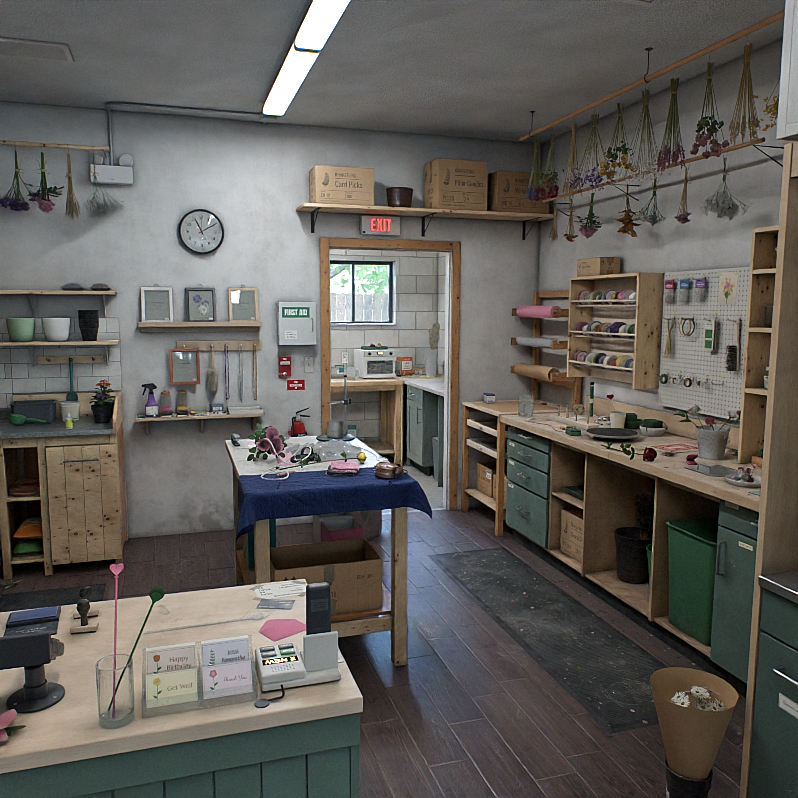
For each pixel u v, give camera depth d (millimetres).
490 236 5646
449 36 3428
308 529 5317
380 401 7921
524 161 5655
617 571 4066
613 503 4137
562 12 3145
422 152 5400
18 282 4696
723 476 3198
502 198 5326
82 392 4893
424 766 2579
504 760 2615
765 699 2030
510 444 4955
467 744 2709
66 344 4637
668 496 3487
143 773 1247
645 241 4489
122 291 4891
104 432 4372
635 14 3164
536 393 5836
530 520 4712
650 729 2809
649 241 4452
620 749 2682
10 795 1185
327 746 1345
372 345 7587
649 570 3765
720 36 3418
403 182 5385
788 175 1888
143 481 5084
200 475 5198
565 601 4019
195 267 5014
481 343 5734
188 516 5208
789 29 1864
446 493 5829
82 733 1229
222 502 5269
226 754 1288
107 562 4621
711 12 3140
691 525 3500
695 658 3323
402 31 3367
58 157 4677
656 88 4232
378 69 3908
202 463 5192
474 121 4997
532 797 2418
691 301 4060
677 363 4190
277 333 5209
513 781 2499
